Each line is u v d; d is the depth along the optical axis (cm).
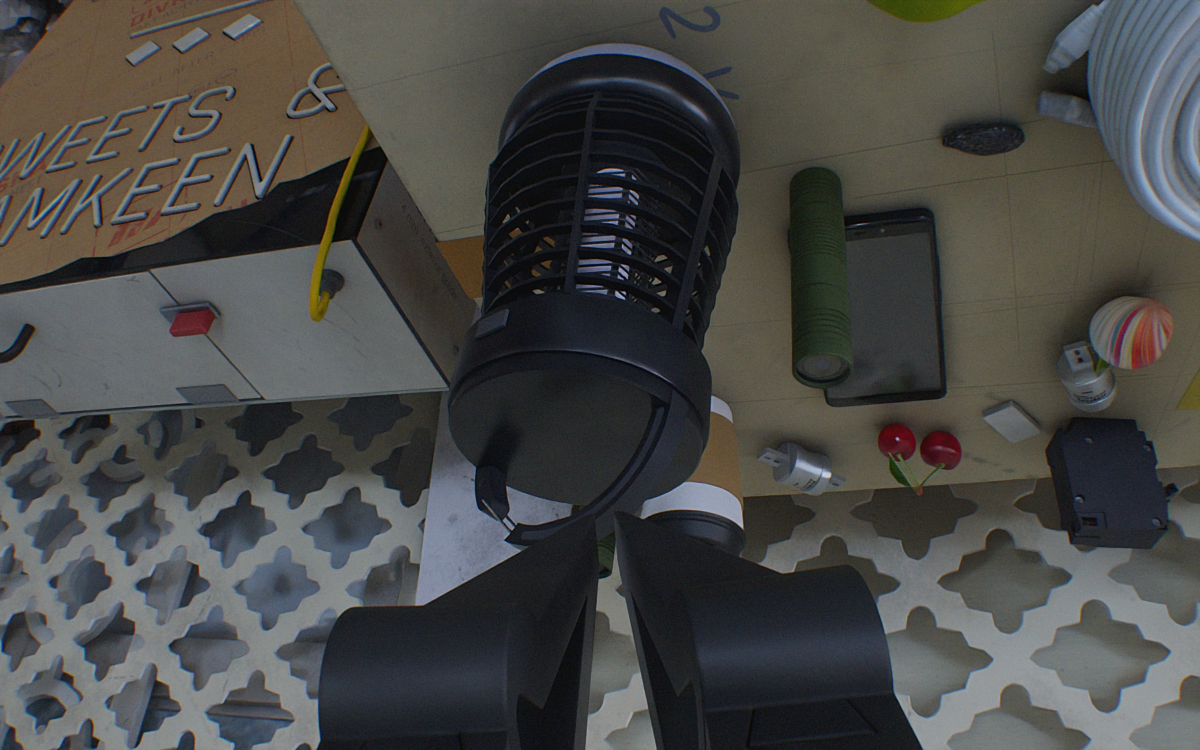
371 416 120.3
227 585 94.9
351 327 65.8
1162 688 65.9
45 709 107.3
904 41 38.1
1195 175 34.5
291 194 62.8
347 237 58.2
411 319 64.8
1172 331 50.2
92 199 70.1
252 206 63.3
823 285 39.6
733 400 60.5
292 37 77.9
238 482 101.1
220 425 105.9
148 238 64.6
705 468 55.6
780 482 62.7
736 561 12.7
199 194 66.2
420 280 66.5
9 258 69.2
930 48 38.2
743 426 62.8
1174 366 52.6
